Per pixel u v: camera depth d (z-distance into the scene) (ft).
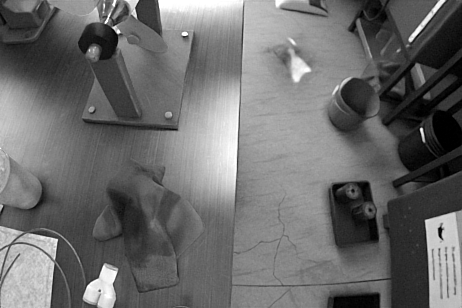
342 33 6.485
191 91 1.792
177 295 1.311
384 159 5.152
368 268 4.271
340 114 4.878
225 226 1.482
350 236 4.461
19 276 1.205
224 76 1.867
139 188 1.188
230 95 1.811
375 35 6.037
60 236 1.330
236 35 2.038
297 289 4.052
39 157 1.502
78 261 1.294
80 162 1.525
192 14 2.090
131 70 1.756
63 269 1.275
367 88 4.917
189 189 1.541
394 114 5.059
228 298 1.333
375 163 5.091
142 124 1.629
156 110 1.656
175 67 1.797
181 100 1.707
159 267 1.279
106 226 1.326
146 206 1.184
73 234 1.358
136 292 1.290
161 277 1.289
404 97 5.226
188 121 1.704
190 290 1.329
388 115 5.277
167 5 2.113
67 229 1.364
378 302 3.790
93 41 0.986
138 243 1.228
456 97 4.762
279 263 4.196
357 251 4.378
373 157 5.138
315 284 4.108
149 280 1.276
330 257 4.302
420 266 3.345
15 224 1.321
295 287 4.063
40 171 1.469
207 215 1.495
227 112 1.758
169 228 1.396
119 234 1.328
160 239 1.229
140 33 1.433
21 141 1.524
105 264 1.259
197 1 2.164
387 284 4.175
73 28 1.935
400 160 5.192
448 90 4.671
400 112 4.918
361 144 5.221
